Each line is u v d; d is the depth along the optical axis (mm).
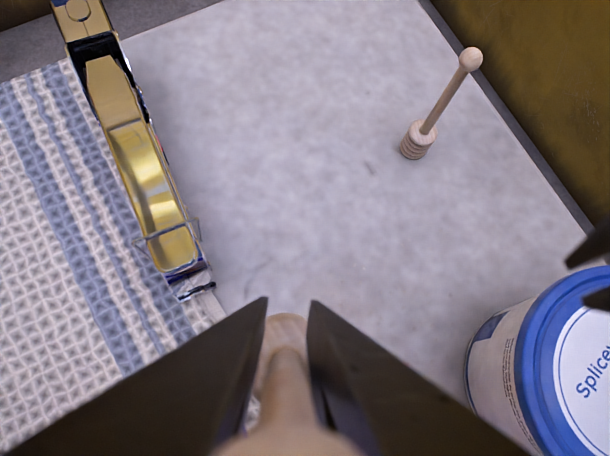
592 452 224
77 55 293
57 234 317
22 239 314
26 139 333
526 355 232
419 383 66
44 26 1330
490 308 333
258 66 368
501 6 1239
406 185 352
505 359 258
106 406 53
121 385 57
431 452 51
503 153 367
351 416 63
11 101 338
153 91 355
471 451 52
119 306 308
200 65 364
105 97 254
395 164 356
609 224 52
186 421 52
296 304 321
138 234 322
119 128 249
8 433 282
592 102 1134
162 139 345
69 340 299
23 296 304
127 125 249
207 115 353
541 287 340
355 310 324
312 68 372
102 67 261
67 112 341
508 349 257
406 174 355
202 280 285
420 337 323
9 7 1268
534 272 343
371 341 78
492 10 1271
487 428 56
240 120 355
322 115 362
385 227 342
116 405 53
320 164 351
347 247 335
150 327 306
